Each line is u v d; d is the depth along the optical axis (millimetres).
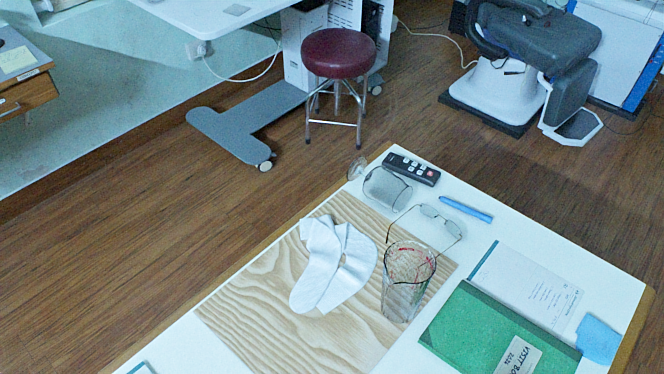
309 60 2010
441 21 3382
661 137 2466
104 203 2057
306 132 2311
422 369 803
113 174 2190
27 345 1575
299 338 838
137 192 2109
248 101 2443
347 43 2059
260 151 2161
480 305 877
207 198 2090
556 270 954
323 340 837
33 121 1857
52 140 1964
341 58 1974
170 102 2363
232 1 1680
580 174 2243
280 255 968
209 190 2125
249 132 2259
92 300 1710
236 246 1903
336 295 899
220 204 2065
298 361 808
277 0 1689
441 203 1084
